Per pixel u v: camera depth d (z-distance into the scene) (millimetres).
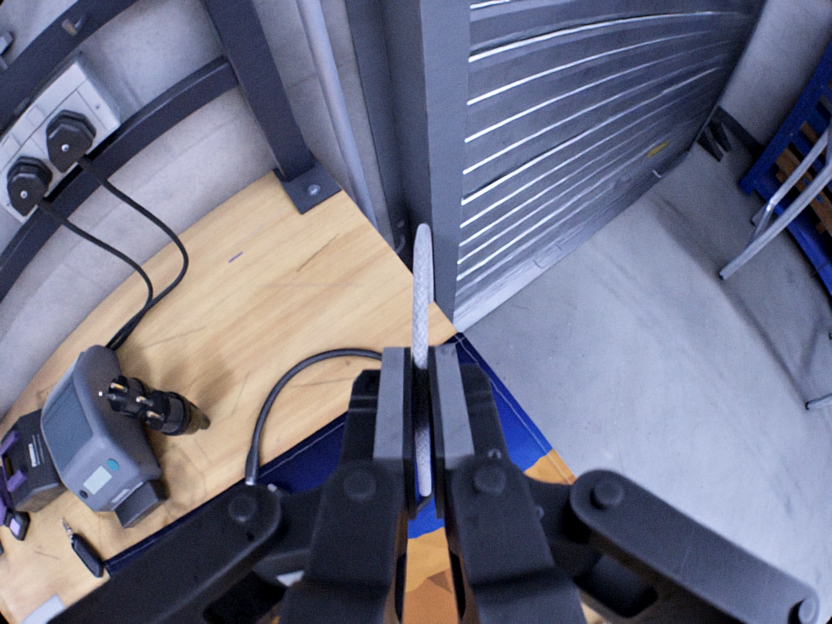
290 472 314
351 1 312
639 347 1230
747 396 1105
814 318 1181
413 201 666
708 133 1547
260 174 449
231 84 287
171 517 296
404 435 66
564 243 1397
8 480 232
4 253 216
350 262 392
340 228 410
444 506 67
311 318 371
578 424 1151
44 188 192
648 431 1114
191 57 264
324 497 53
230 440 328
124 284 407
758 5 656
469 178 672
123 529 286
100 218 322
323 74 337
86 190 253
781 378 1106
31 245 233
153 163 328
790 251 1335
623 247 1387
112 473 257
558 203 1042
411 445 64
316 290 383
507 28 416
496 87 506
